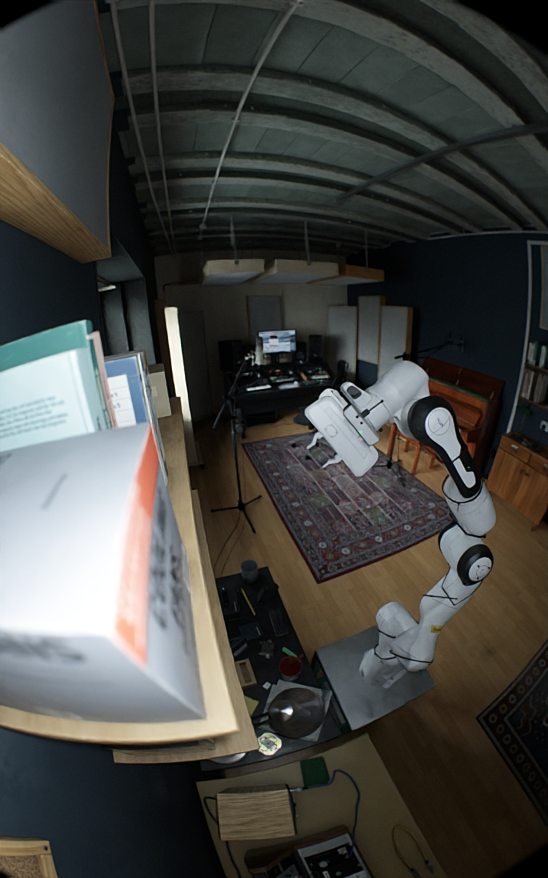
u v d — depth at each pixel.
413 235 2.716
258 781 0.443
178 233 2.884
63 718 0.107
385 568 2.001
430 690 1.052
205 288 4.403
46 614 0.059
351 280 3.401
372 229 2.791
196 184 1.613
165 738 0.112
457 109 0.391
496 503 2.438
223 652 0.454
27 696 0.082
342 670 0.837
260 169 1.523
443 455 0.476
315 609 1.760
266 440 4.247
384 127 0.784
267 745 0.540
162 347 3.494
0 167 0.107
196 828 0.254
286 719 0.381
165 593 0.136
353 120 0.783
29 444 0.187
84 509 0.106
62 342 0.193
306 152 1.239
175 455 0.471
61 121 0.162
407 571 1.933
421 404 0.473
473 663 1.103
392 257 3.547
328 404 0.600
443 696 0.986
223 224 2.869
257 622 0.983
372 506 2.708
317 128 0.874
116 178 0.935
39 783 0.085
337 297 5.061
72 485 0.124
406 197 1.650
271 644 0.893
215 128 0.925
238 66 0.398
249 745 0.285
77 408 0.189
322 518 2.625
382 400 0.545
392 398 0.547
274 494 3.029
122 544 0.090
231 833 0.206
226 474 3.461
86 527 0.096
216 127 0.915
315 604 1.798
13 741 0.105
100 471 0.135
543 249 1.250
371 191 1.777
